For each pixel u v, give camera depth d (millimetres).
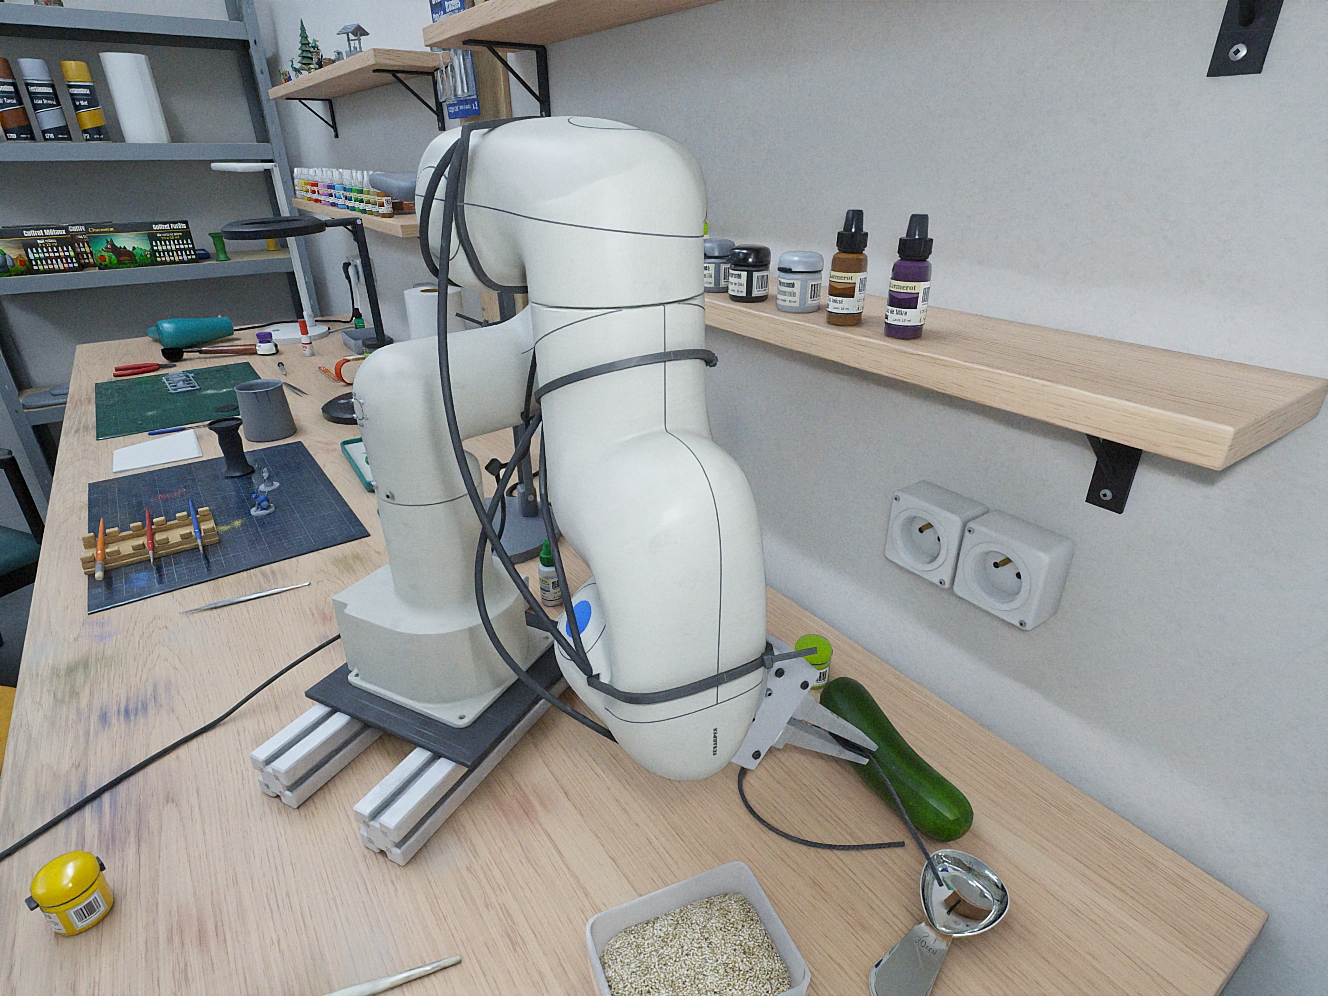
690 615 298
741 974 410
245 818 538
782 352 724
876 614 709
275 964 441
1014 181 494
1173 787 510
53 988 429
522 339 543
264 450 1196
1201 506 450
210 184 2434
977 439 568
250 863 504
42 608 787
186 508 1002
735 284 579
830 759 588
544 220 282
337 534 932
